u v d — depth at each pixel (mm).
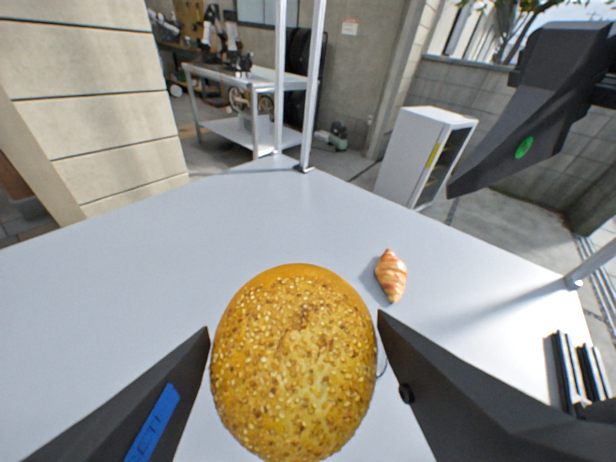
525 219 2404
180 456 246
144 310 364
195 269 438
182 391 73
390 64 2539
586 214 2274
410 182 1986
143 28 647
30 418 253
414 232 615
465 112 2760
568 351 379
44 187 628
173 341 334
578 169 2422
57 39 533
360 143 3421
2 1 455
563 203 2621
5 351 298
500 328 417
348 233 578
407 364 77
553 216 2537
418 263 524
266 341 79
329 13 2851
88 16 556
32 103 546
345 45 2918
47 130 586
